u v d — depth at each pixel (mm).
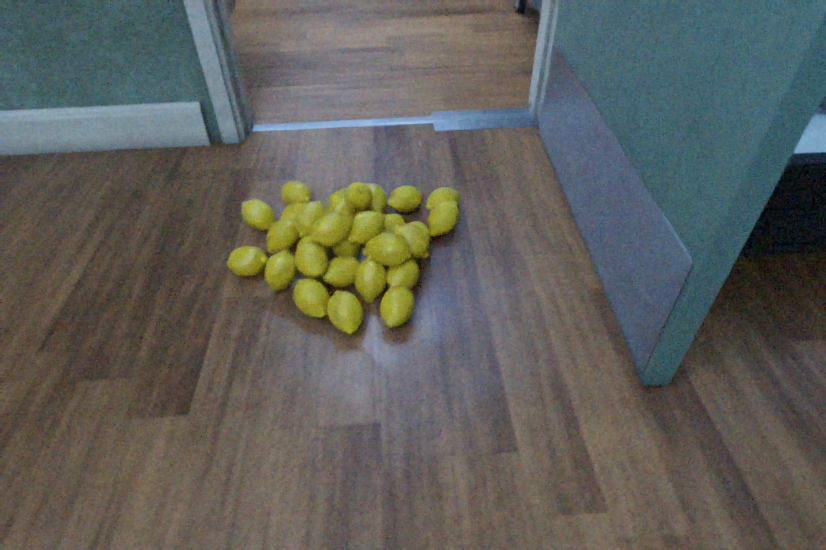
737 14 584
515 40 1959
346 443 795
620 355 899
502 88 1666
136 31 1265
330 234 992
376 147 1424
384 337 943
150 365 913
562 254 1089
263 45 1995
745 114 576
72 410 851
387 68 1805
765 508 708
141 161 1407
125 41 1280
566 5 1171
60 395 873
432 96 1639
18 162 1422
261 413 837
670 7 727
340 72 1792
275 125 1526
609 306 981
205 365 909
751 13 561
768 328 932
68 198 1290
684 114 699
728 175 609
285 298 1020
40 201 1285
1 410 855
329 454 783
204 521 718
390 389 863
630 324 884
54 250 1147
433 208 1132
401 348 923
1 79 1328
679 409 820
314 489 745
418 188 1278
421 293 1020
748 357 888
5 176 1372
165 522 718
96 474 771
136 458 787
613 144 932
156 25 1258
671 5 724
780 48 520
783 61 516
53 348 947
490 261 1080
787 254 1070
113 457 790
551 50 1346
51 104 1377
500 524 703
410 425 814
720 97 620
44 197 1297
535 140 1427
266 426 820
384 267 1006
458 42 1960
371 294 984
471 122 1506
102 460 787
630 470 752
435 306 994
